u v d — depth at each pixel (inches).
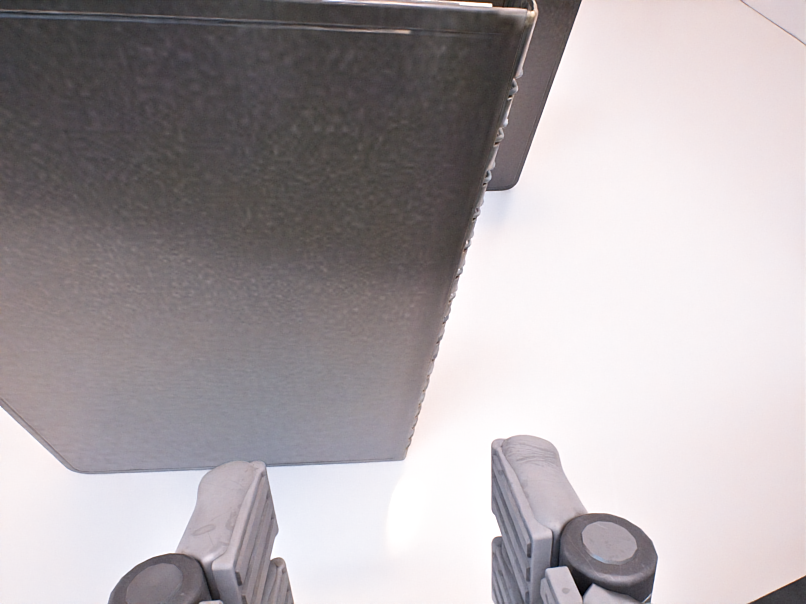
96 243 5.71
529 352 13.60
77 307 6.53
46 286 6.18
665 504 11.53
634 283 15.39
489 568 10.44
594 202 17.39
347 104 4.65
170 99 4.47
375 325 7.37
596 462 11.97
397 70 4.44
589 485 11.64
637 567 3.23
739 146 20.20
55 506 10.36
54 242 5.64
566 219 16.76
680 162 19.19
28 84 4.25
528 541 3.63
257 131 4.79
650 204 17.60
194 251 5.93
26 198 5.15
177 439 9.76
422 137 4.99
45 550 9.89
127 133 4.69
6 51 4.03
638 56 23.78
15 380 7.73
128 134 4.70
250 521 3.99
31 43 4.00
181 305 6.67
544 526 3.64
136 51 4.12
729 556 10.98
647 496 11.60
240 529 3.82
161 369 7.82
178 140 4.79
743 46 25.49
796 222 17.78
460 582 10.24
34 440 11.09
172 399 8.56
